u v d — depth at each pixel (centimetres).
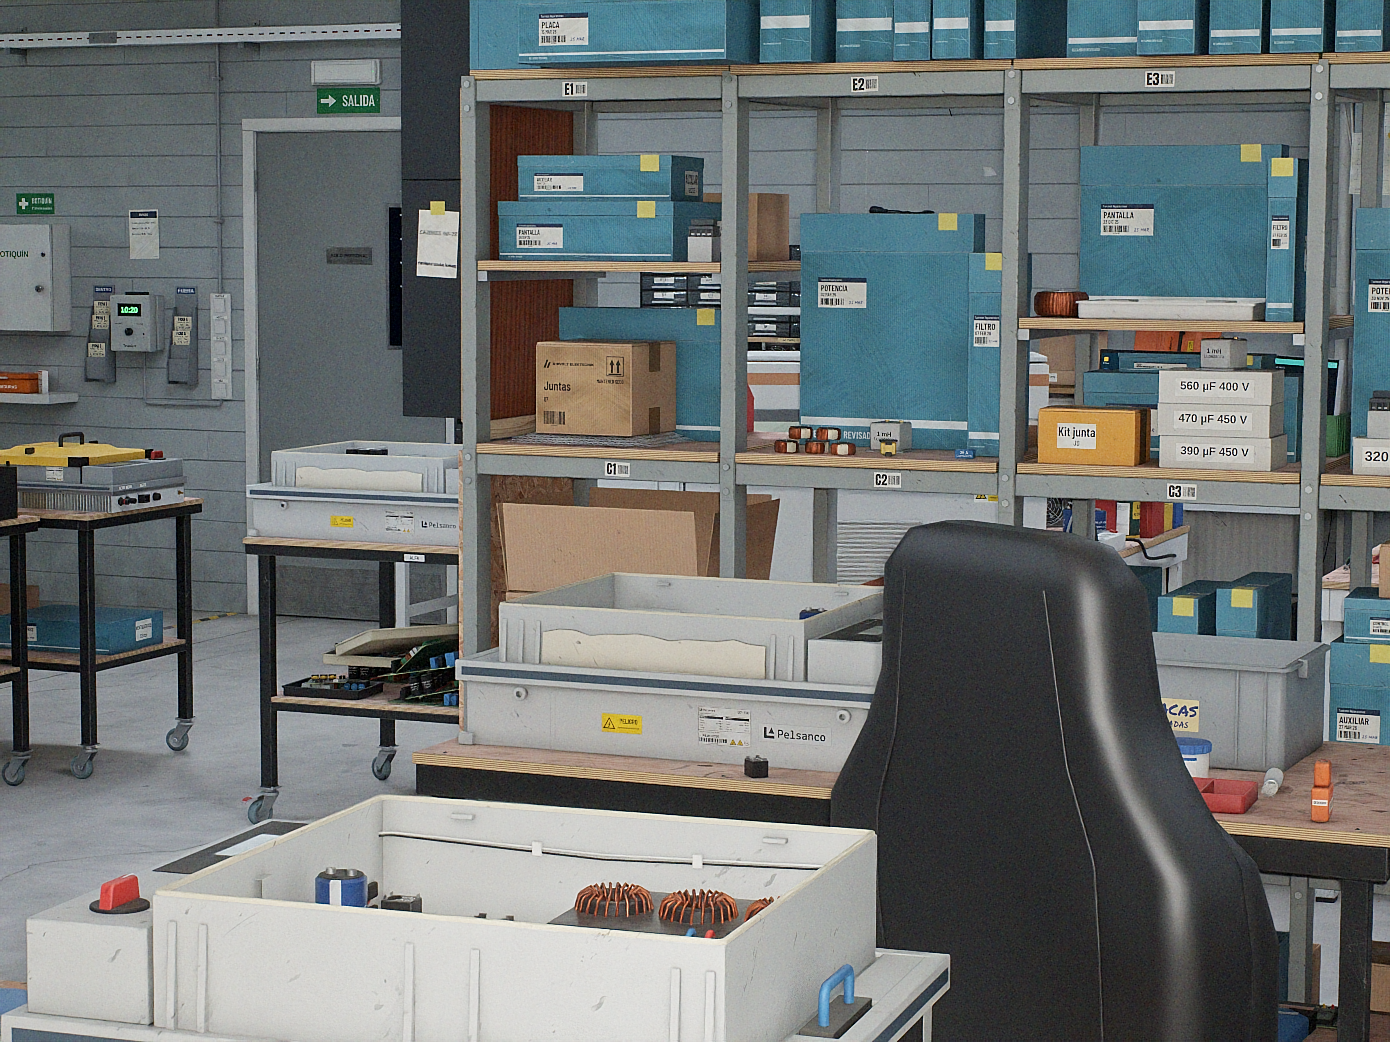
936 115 1089.7
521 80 525.1
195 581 1239.0
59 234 1240.3
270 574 784.0
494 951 239.3
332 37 1175.7
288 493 780.4
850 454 510.1
